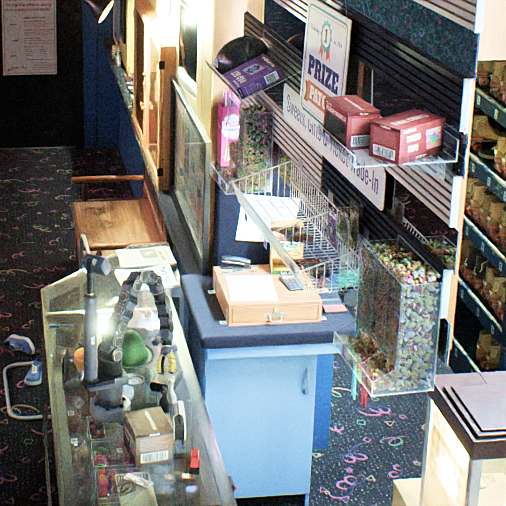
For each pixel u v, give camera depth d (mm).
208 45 5929
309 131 4780
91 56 10930
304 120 4835
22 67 10966
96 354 4843
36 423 6709
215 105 5888
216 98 5878
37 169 10621
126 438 4752
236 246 5999
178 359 5745
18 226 9388
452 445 3788
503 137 6625
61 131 11180
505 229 6631
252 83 4817
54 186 10227
